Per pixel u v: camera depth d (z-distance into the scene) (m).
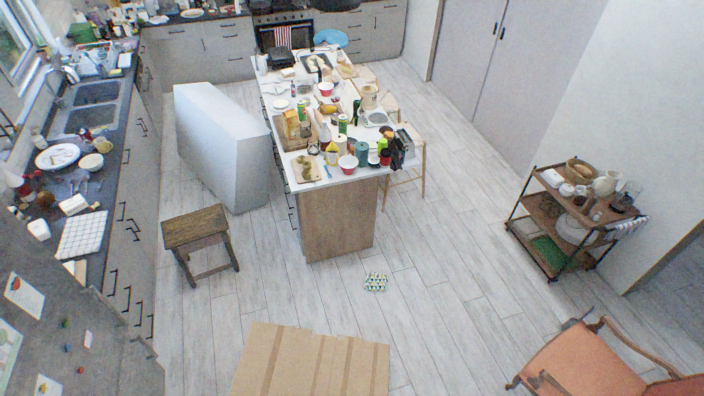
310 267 3.092
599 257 3.012
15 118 2.035
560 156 3.171
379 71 5.383
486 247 3.233
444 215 3.486
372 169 2.592
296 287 2.963
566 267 2.897
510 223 3.225
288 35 4.801
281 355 2.107
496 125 4.038
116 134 2.868
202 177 3.650
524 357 2.588
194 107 3.321
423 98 4.885
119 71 3.458
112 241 2.283
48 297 1.427
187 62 4.741
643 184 2.536
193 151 3.625
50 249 2.122
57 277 1.513
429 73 5.096
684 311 2.824
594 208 2.589
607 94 2.644
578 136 2.954
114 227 2.358
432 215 3.486
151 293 2.748
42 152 2.655
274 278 3.019
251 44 4.827
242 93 4.968
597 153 2.824
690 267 3.093
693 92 2.141
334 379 2.016
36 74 3.148
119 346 1.909
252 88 5.056
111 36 4.081
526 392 2.432
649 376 2.501
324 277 3.026
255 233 3.338
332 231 2.907
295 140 2.769
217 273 3.051
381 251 3.203
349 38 5.173
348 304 2.862
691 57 2.113
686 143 2.232
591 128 2.826
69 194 2.424
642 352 2.098
